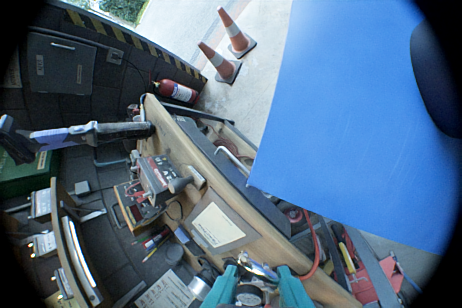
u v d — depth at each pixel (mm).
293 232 843
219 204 206
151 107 305
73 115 335
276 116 119
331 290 99
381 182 63
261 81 803
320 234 541
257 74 806
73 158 353
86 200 309
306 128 104
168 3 1279
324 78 83
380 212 61
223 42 888
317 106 94
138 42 392
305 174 112
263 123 863
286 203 603
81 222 231
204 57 1033
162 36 1449
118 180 516
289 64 99
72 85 234
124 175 568
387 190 58
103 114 514
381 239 374
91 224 265
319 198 105
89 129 133
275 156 127
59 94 210
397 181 50
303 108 102
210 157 291
